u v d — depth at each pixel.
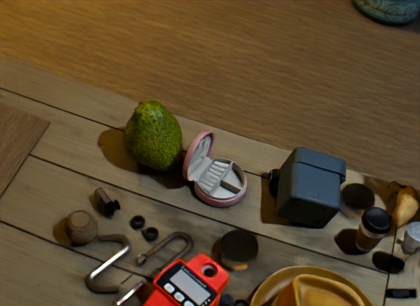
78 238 1.193
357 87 2.930
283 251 1.313
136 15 2.993
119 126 1.466
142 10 3.028
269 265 1.282
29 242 1.201
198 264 1.194
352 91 2.903
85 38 2.810
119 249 1.237
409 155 2.683
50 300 1.124
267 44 3.024
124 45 2.827
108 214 1.277
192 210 1.341
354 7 3.387
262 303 1.213
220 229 1.322
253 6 3.218
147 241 1.264
